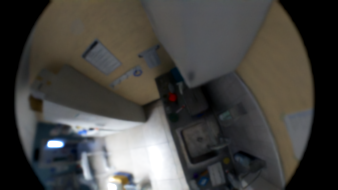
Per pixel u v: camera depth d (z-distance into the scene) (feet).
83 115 2.169
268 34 0.248
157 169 4.633
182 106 3.106
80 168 5.030
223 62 0.713
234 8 0.202
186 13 0.265
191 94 2.449
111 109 3.477
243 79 0.883
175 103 3.254
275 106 0.416
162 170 4.505
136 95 5.324
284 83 0.268
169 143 5.261
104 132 5.464
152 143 5.640
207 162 1.962
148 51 2.707
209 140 2.705
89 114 2.269
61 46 1.008
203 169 1.903
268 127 0.512
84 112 2.025
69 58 1.475
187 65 0.697
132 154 5.712
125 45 2.198
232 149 1.678
